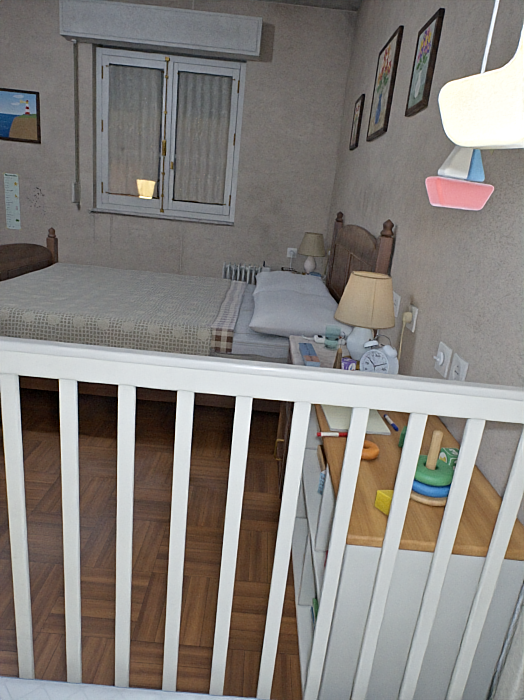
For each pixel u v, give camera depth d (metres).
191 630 1.308
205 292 2.903
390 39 2.314
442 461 0.953
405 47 2.101
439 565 0.715
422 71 1.757
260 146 3.907
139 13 3.509
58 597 1.368
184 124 3.917
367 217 2.540
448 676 0.892
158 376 0.627
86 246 4.163
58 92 3.811
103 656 1.211
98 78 3.850
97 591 1.402
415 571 0.824
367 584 0.833
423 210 1.647
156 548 1.593
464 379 1.199
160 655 1.229
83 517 1.704
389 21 2.472
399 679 0.896
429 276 1.526
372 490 0.931
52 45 3.715
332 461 1.021
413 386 0.625
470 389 0.625
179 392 0.639
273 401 2.166
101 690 0.748
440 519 0.863
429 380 0.634
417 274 1.644
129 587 0.736
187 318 2.267
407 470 0.669
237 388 0.630
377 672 0.892
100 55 3.801
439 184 0.346
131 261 4.196
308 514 1.291
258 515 1.811
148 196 4.087
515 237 1.028
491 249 1.131
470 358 1.184
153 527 1.690
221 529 1.715
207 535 1.677
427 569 0.822
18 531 0.708
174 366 0.621
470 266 1.235
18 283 2.629
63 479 0.681
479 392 0.626
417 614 0.851
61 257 4.194
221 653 0.772
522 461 0.662
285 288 2.785
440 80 1.604
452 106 0.200
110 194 4.107
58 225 4.114
